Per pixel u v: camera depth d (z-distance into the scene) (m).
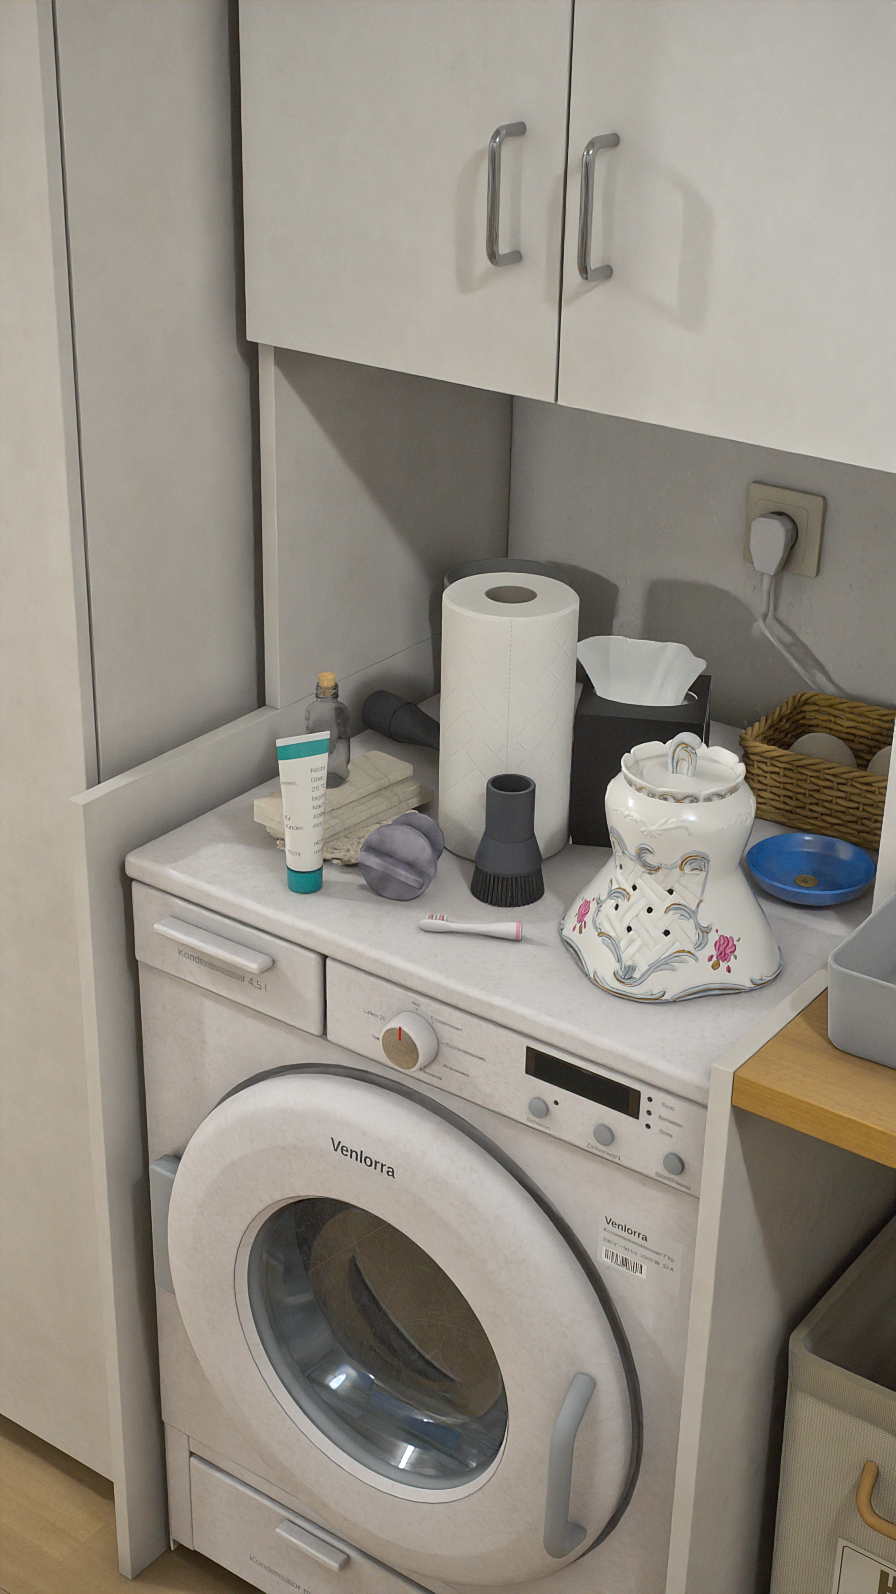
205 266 1.782
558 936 1.700
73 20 1.590
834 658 2.035
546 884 1.781
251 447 1.896
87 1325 2.136
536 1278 1.645
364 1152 1.708
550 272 1.607
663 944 1.604
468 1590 1.904
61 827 1.881
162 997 1.871
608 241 1.567
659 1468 1.699
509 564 2.131
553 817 1.807
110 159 1.659
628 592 2.153
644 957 1.606
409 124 1.637
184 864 1.800
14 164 1.631
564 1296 1.645
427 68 1.609
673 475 2.072
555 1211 1.678
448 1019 1.653
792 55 1.432
